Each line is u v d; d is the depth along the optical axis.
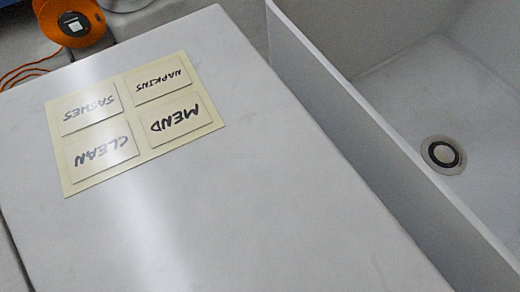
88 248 0.221
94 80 0.294
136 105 0.277
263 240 0.222
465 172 0.557
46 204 0.237
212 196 0.238
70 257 0.218
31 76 1.378
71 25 1.281
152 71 0.295
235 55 0.307
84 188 0.241
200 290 0.207
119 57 0.308
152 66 0.300
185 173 0.247
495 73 0.654
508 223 0.513
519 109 0.620
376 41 0.587
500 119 0.609
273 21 0.337
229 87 0.288
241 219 0.229
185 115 0.271
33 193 0.241
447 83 0.654
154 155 0.254
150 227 0.227
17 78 1.374
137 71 0.297
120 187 0.242
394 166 0.269
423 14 0.610
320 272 0.211
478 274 0.242
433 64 0.679
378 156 0.286
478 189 0.541
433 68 0.674
